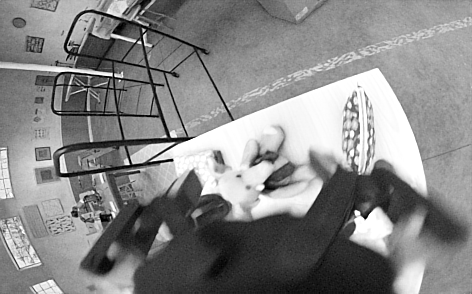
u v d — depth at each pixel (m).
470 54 0.401
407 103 0.776
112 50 3.204
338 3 0.832
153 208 0.086
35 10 1.284
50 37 2.221
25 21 1.357
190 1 1.661
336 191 0.056
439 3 0.380
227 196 0.357
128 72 2.570
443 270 0.521
